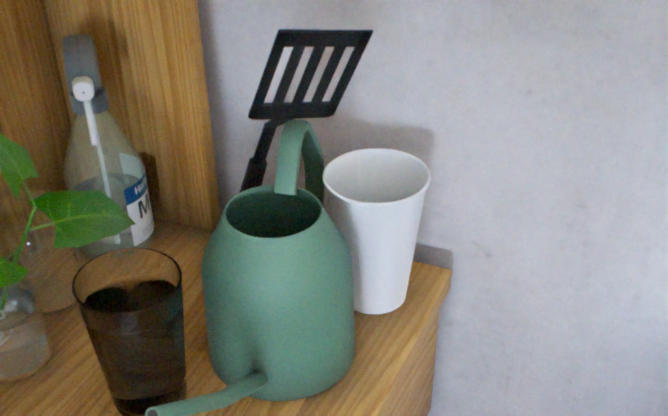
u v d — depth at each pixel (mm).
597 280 891
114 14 831
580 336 941
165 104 874
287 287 705
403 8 791
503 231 896
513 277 926
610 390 971
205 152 894
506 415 1051
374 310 854
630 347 927
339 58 698
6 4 807
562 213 859
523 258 907
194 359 819
